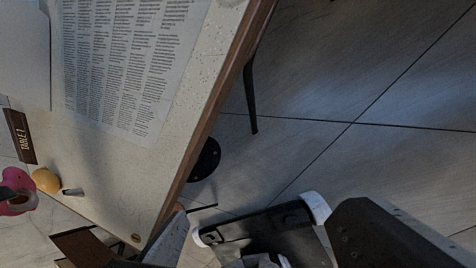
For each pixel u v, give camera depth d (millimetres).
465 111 403
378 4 408
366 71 458
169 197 259
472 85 385
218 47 149
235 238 740
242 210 828
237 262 556
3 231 684
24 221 721
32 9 227
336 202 610
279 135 623
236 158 742
